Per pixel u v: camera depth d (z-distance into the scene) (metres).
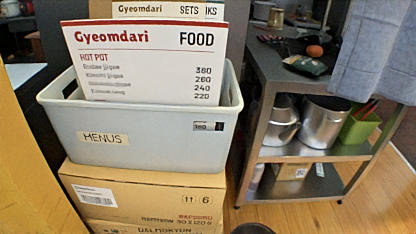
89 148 0.439
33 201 0.319
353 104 1.014
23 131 0.302
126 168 0.476
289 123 0.823
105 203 0.507
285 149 0.877
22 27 2.376
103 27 0.277
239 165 1.204
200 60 0.312
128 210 0.520
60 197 0.405
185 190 0.460
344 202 1.095
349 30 0.305
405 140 1.975
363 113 0.938
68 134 0.417
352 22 0.297
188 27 0.278
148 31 0.282
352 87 0.345
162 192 0.467
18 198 0.372
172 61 0.314
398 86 0.354
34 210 0.322
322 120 0.808
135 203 0.499
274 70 0.708
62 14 0.708
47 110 0.380
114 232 0.592
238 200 1.008
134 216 0.536
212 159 0.450
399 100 0.360
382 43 0.291
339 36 1.019
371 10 0.271
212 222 0.540
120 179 0.452
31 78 0.890
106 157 0.455
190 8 0.507
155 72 0.328
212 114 0.379
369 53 0.302
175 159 0.452
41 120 0.984
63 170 0.456
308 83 0.648
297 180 1.120
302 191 1.059
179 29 0.280
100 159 0.460
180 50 0.301
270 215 1.044
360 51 0.306
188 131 0.404
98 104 0.364
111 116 0.386
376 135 1.623
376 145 0.843
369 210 1.037
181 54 0.306
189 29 0.280
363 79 0.329
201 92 0.353
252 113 0.885
